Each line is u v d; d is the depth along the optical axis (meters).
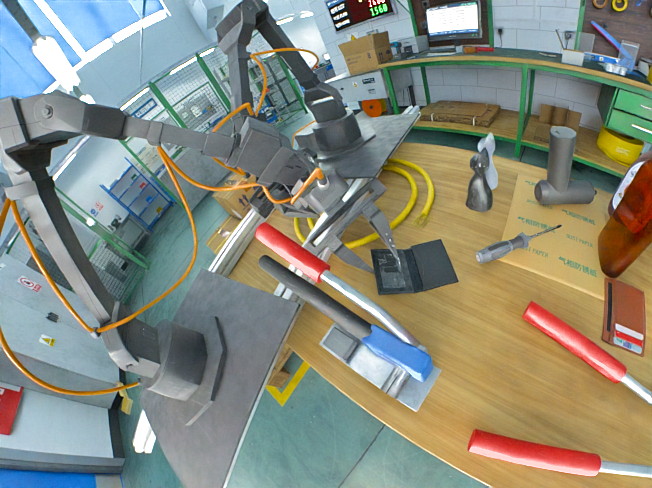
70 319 1.266
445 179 0.441
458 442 0.222
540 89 1.309
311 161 0.290
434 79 1.831
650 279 0.218
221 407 0.270
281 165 0.264
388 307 0.332
